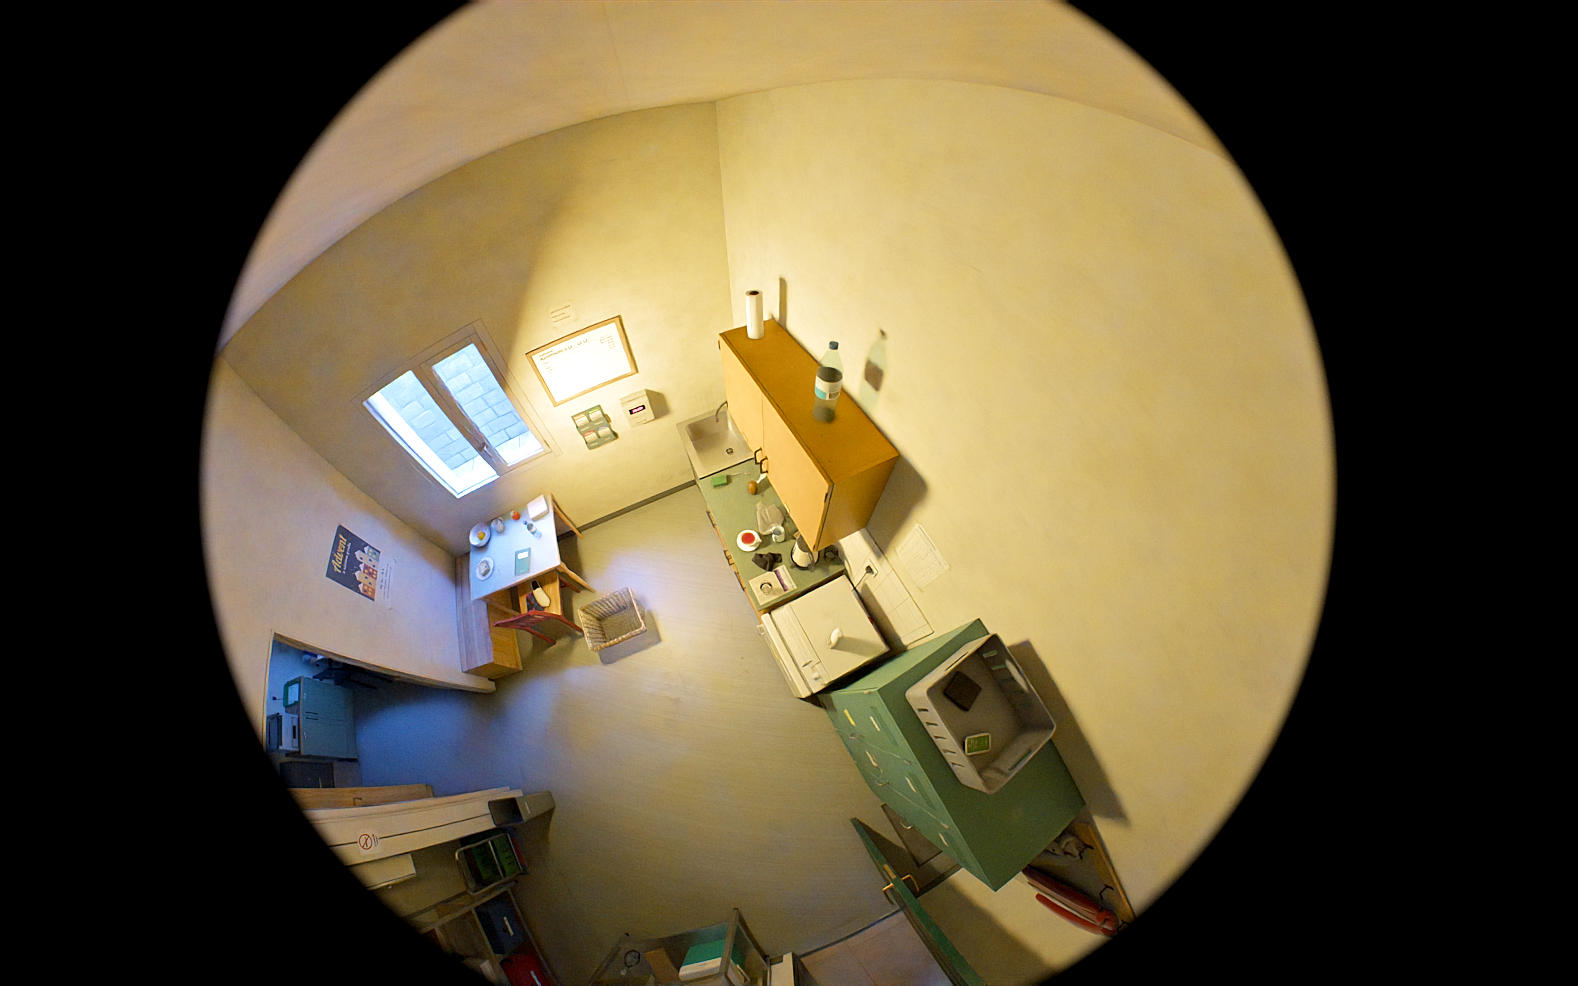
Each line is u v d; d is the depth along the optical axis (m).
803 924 1.336
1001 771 0.675
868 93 0.533
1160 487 0.393
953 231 0.607
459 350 1.486
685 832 1.807
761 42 0.276
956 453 0.932
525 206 1.132
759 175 1.164
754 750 2.208
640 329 2.030
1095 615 0.591
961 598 1.127
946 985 0.795
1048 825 0.597
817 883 1.554
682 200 1.497
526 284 1.443
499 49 0.120
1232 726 0.219
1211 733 0.262
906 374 1.002
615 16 0.136
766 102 0.847
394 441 1.543
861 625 1.702
